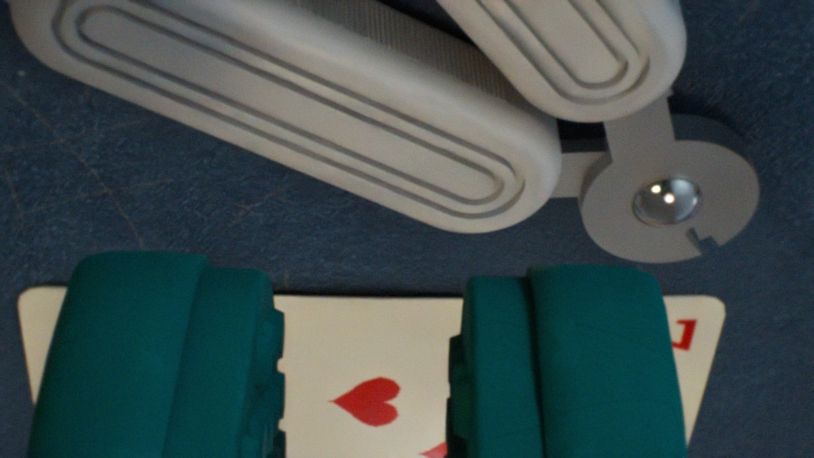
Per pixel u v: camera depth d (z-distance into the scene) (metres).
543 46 0.179
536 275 0.095
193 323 0.091
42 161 0.204
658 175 0.198
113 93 0.181
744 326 0.229
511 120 0.188
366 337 0.226
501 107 0.188
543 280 0.094
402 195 0.194
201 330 0.090
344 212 0.212
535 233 0.215
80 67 0.177
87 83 0.180
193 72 0.179
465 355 0.096
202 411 0.085
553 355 0.088
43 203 0.209
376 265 0.219
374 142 0.187
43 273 0.218
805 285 0.223
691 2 0.190
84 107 0.199
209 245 0.215
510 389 0.087
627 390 0.086
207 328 0.090
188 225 0.213
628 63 0.181
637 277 0.096
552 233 0.215
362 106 0.183
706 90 0.199
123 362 0.087
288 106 0.183
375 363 0.230
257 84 0.180
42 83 0.196
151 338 0.088
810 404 0.241
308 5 0.178
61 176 0.206
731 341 0.231
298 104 0.183
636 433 0.084
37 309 0.222
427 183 0.194
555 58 0.180
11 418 0.239
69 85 0.196
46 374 0.088
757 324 0.229
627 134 0.193
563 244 0.217
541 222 0.214
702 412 0.242
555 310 0.091
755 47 0.195
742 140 0.205
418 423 0.239
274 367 0.097
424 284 0.221
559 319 0.091
